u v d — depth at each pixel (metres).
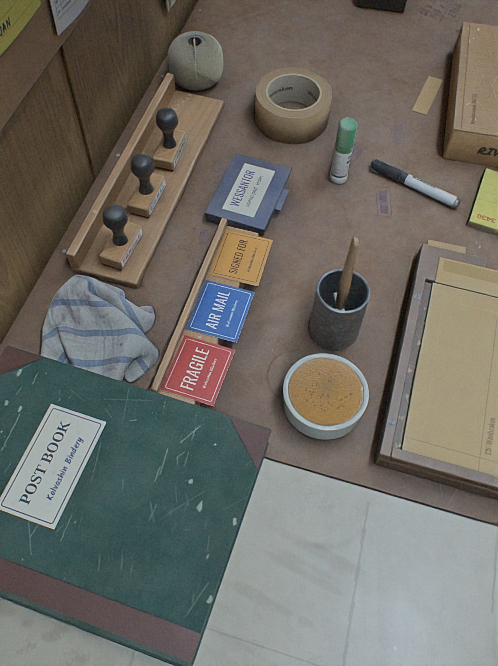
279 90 0.989
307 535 0.613
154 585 0.563
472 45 0.999
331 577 0.594
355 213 0.896
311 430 0.705
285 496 0.632
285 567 0.598
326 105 0.937
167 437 0.633
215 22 1.113
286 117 0.924
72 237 0.870
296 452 0.718
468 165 0.945
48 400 0.652
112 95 0.928
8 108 0.660
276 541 0.610
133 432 0.635
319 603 0.582
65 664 0.555
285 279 0.838
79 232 0.823
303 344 0.789
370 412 0.744
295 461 0.713
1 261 0.753
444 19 1.124
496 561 0.602
